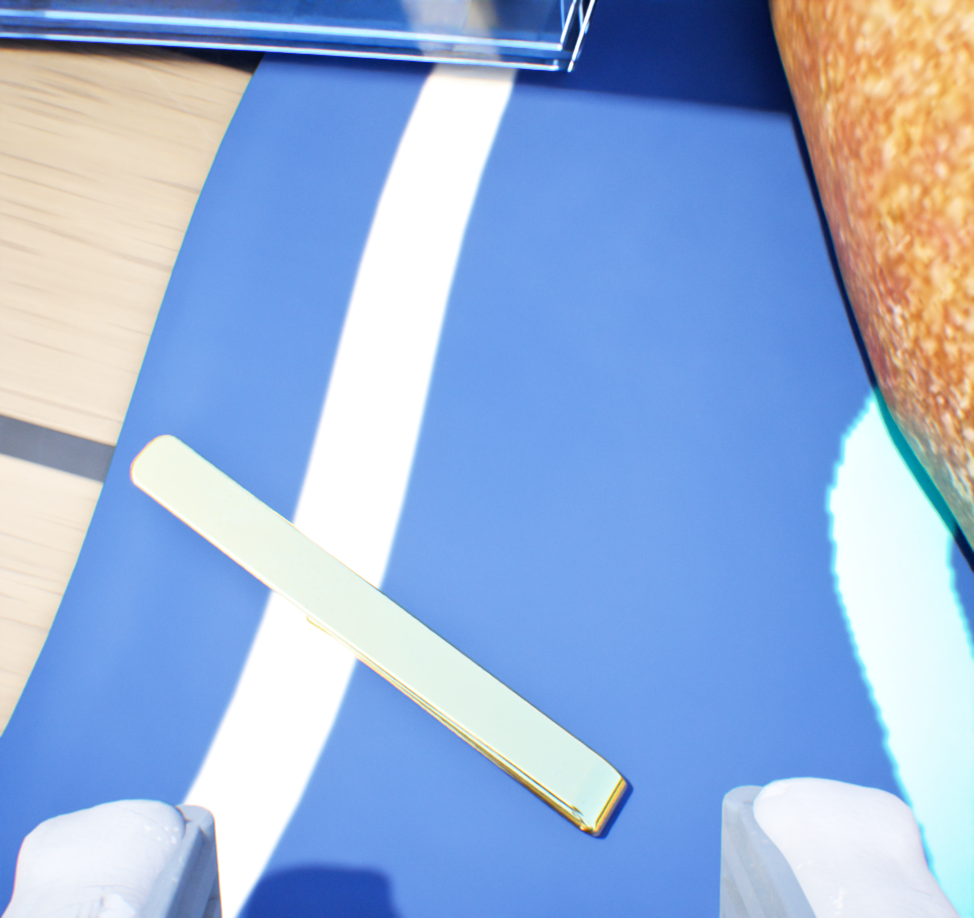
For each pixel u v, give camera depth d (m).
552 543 0.160
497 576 0.158
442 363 0.165
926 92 0.138
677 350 0.172
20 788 0.141
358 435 0.160
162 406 0.157
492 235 0.172
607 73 0.183
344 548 0.156
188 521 0.150
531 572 0.159
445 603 0.156
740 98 0.186
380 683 0.151
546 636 0.157
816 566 0.166
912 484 0.172
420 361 0.165
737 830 0.109
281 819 0.145
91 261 0.163
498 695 0.149
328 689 0.150
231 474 0.156
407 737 0.150
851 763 0.159
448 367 0.165
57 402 0.157
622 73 0.184
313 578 0.150
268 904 0.142
